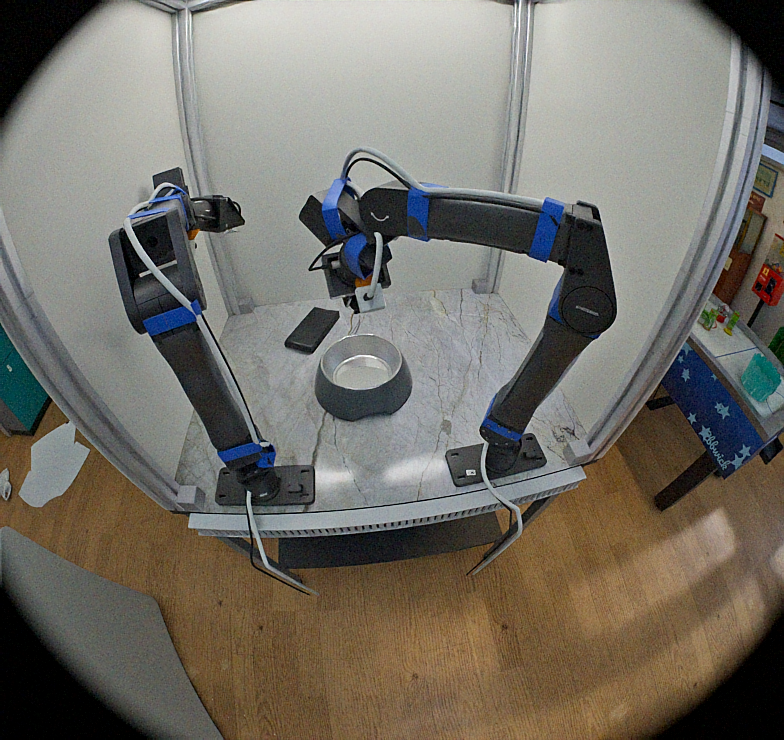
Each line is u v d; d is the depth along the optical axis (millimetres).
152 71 358
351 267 428
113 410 370
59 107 177
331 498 518
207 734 439
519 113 649
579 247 259
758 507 1070
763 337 1904
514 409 440
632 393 433
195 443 579
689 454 1469
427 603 1045
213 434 394
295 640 896
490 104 654
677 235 338
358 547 1033
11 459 1166
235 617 929
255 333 851
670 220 344
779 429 660
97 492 1219
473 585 1097
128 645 520
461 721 649
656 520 1205
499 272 964
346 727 627
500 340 840
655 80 269
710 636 641
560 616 949
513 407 439
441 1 455
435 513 504
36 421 1431
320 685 761
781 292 1551
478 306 957
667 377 1217
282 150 669
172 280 282
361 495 525
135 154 393
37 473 1170
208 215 551
